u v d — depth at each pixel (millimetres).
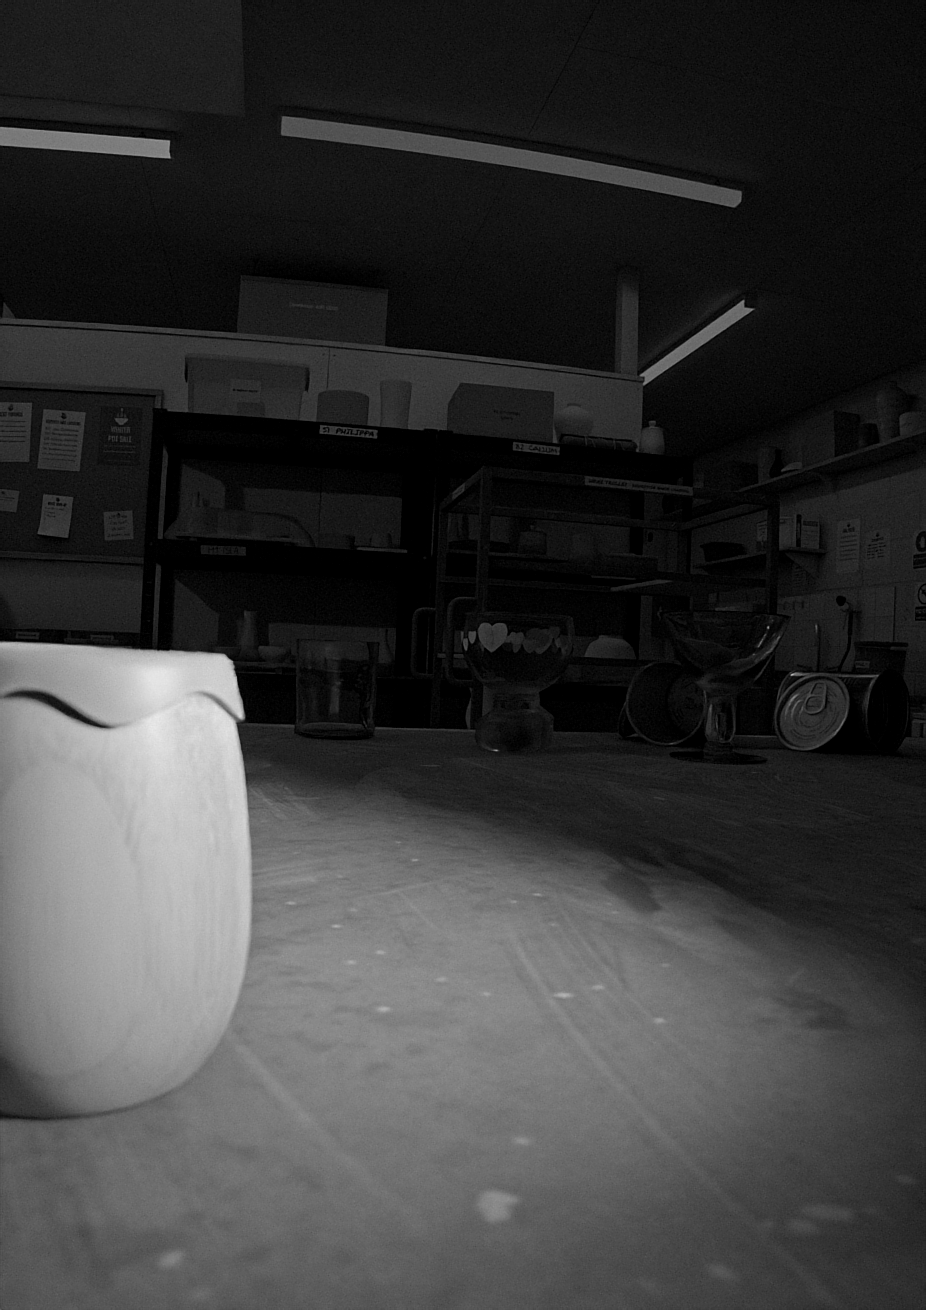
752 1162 139
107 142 2491
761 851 398
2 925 131
